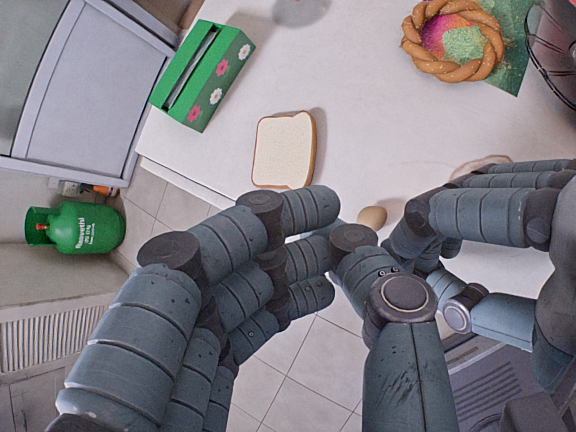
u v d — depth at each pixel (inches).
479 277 11.04
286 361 44.31
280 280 6.40
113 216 56.72
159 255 4.16
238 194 15.60
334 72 14.21
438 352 3.92
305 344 43.44
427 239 7.12
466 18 11.42
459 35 11.91
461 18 11.88
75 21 35.51
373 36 13.59
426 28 12.55
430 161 12.24
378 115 13.24
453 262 11.53
